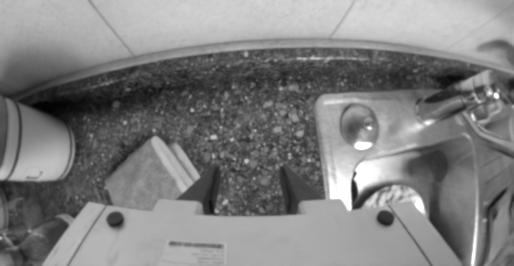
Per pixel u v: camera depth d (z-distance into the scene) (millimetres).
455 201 371
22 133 149
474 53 277
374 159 470
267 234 56
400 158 478
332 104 304
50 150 201
